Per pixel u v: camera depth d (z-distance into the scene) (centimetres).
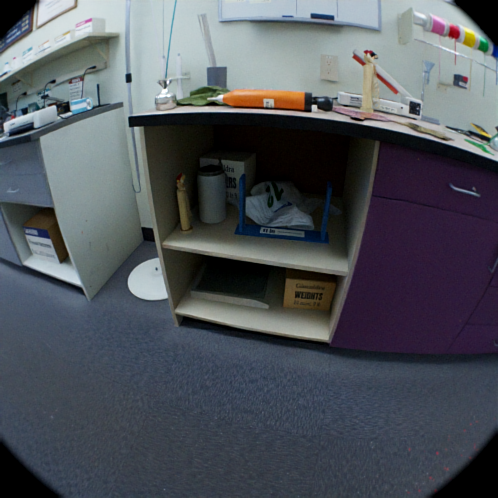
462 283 72.9
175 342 115.1
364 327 92.8
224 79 104.4
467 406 74.6
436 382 89.2
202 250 96.1
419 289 78.7
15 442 58.6
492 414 65.9
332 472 65.9
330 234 104.4
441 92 91.1
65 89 134.0
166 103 71.0
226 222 111.5
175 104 73.5
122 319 124.2
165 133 88.5
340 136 117.1
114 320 123.2
